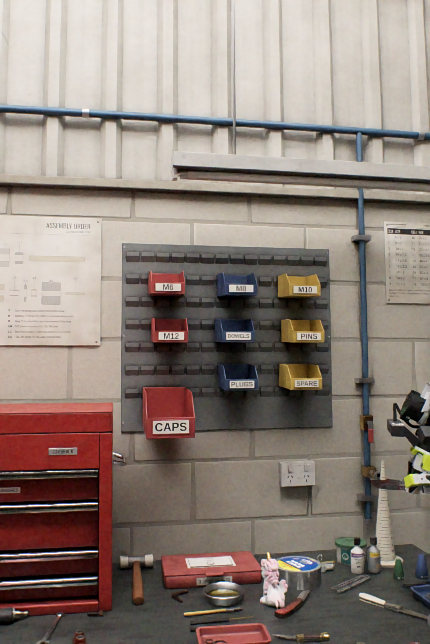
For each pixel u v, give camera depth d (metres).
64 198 1.888
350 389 2.000
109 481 1.447
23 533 1.432
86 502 1.448
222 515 1.894
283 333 1.932
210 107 1.999
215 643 1.248
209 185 1.942
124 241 1.911
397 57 2.136
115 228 1.909
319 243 2.022
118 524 1.839
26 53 1.908
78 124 1.919
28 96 1.898
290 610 1.393
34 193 1.873
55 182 1.858
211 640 1.263
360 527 1.970
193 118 1.944
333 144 2.051
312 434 1.966
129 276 1.890
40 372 1.834
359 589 1.554
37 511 1.416
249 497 1.913
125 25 1.972
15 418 1.421
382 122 2.098
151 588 1.572
